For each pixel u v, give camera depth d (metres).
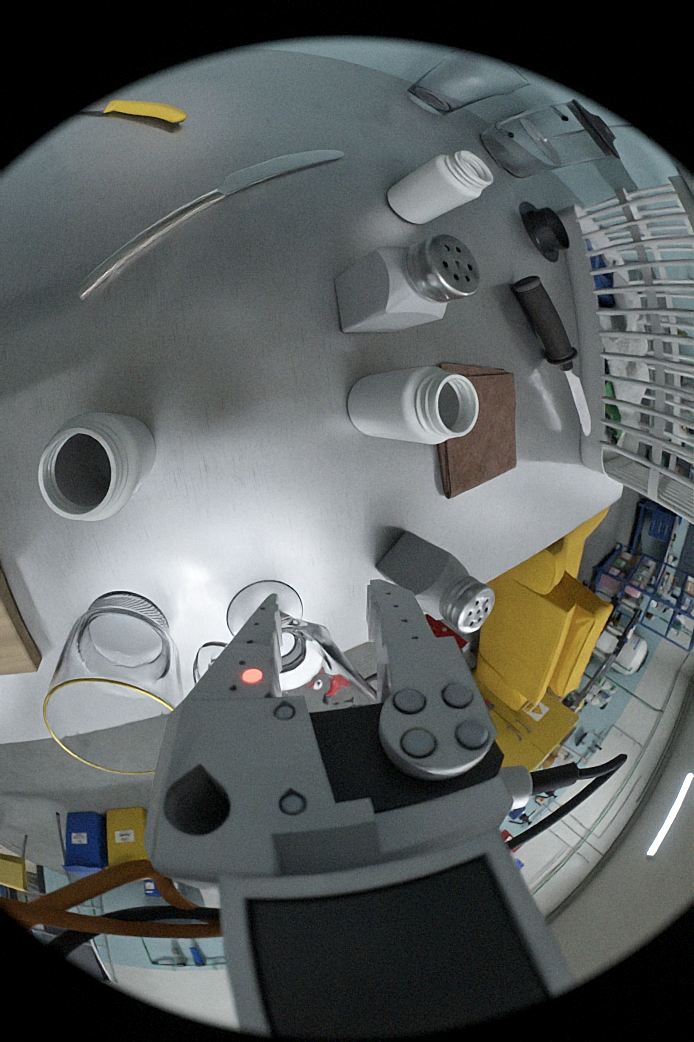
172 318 0.140
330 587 0.262
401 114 0.097
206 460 0.184
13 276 0.063
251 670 0.075
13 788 0.744
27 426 0.115
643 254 0.145
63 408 0.126
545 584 1.187
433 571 0.231
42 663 0.158
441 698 0.055
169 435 0.167
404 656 0.067
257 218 0.130
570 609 1.118
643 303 0.440
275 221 0.136
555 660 1.286
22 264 0.062
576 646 1.216
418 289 0.127
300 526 0.231
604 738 3.178
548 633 1.248
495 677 1.793
